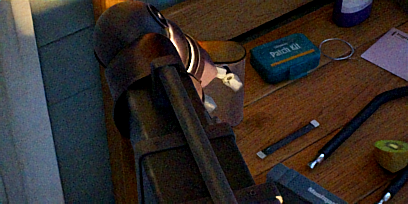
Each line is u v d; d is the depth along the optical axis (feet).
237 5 4.161
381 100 3.884
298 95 3.974
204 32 4.121
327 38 4.312
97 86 4.079
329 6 4.529
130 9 2.456
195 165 1.973
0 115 3.793
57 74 3.834
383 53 4.208
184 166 1.971
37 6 3.528
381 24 4.409
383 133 3.778
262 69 4.017
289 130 3.792
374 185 3.536
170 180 1.936
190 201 1.850
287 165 3.626
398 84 4.038
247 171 1.962
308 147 3.711
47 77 3.806
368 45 4.270
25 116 3.703
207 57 2.830
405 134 3.772
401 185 3.487
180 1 4.093
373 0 4.577
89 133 4.206
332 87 4.018
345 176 3.576
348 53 4.220
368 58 4.179
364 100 3.948
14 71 3.508
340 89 4.008
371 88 4.014
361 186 3.532
